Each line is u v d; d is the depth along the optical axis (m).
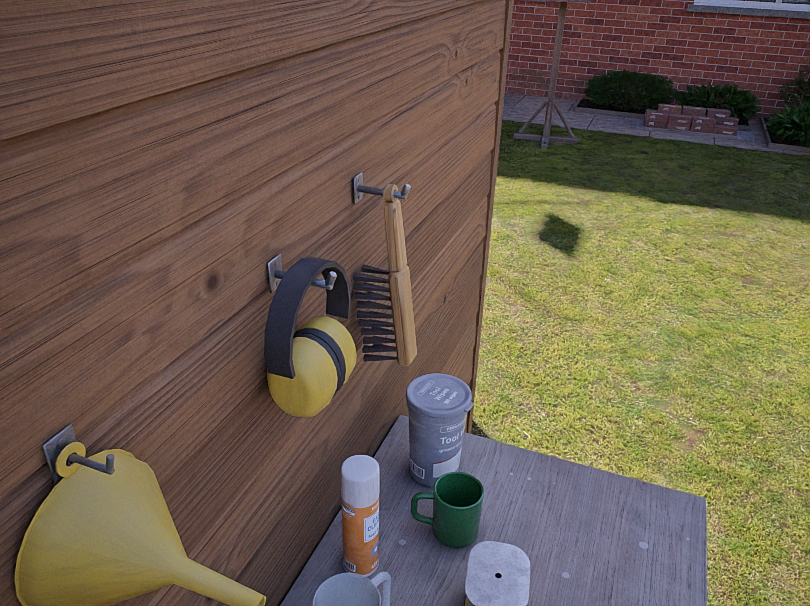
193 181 0.611
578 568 1.064
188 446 0.688
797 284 3.805
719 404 2.798
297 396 0.774
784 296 3.681
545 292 3.646
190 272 0.637
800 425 2.707
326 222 0.886
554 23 7.546
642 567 1.069
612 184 5.218
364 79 0.911
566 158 5.789
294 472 0.955
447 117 1.295
